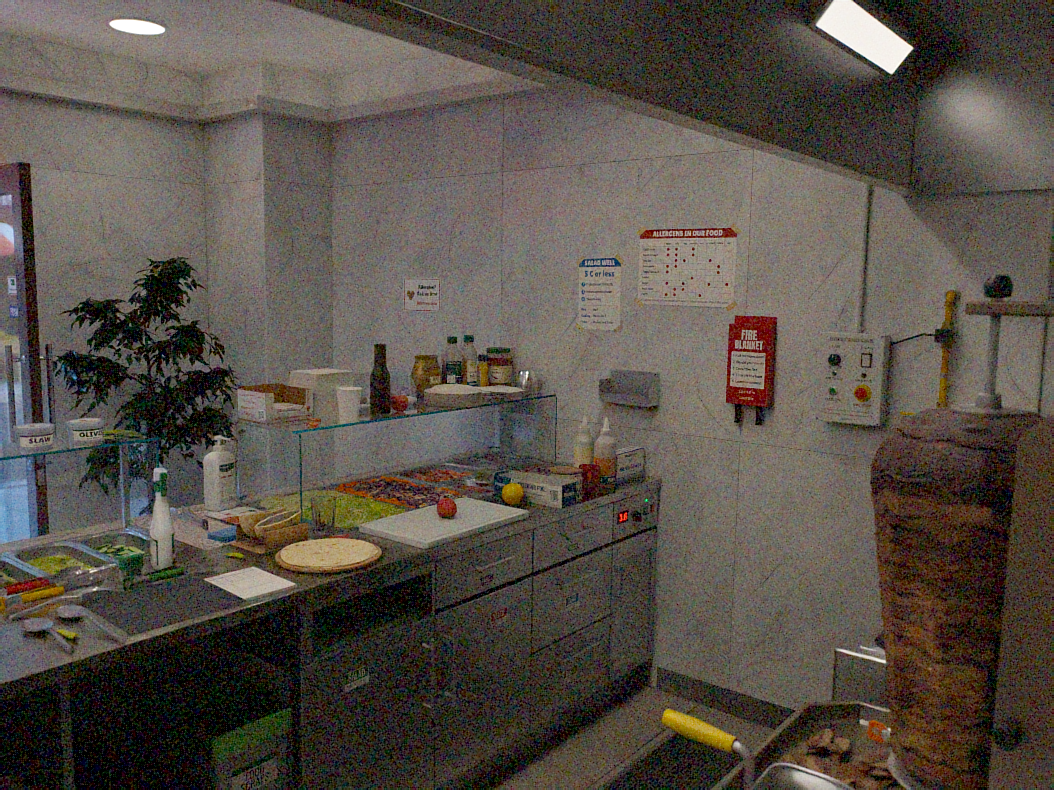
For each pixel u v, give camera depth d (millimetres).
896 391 3001
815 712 1597
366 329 4664
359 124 4561
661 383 3572
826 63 2256
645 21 1586
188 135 4640
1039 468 991
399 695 2547
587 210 3725
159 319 4606
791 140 2129
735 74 1874
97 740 2026
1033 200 2700
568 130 3750
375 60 4312
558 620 3141
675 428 3550
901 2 2411
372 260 4589
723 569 3469
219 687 2470
